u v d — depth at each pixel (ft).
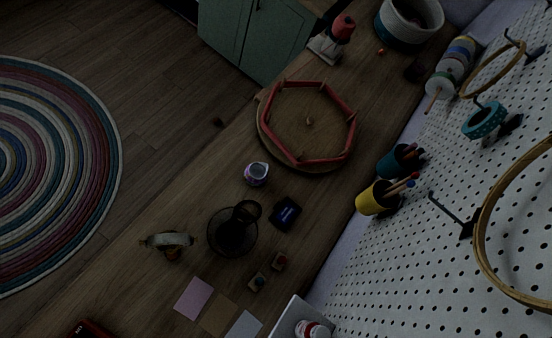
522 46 2.153
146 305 2.827
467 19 5.547
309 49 4.510
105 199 5.657
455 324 1.186
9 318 4.708
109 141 6.044
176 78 6.961
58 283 5.029
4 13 6.414
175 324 2.835
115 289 2.806
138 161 6.075
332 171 3.876
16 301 4.803
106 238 5.448
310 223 3.547
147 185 5.958
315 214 3.604
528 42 2.424
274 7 5.347
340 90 4.393
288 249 3.370
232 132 3.693
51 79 6.168
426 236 1.793
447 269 1.440
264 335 3.003
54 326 2.595
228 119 6.947
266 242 3.332
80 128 5.987
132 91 6.564
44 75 6.160
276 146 3.625
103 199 5.642
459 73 3.109
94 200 5.601
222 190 3.405
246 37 6.253
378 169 2.853
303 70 4.339
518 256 1.147
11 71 6.017
